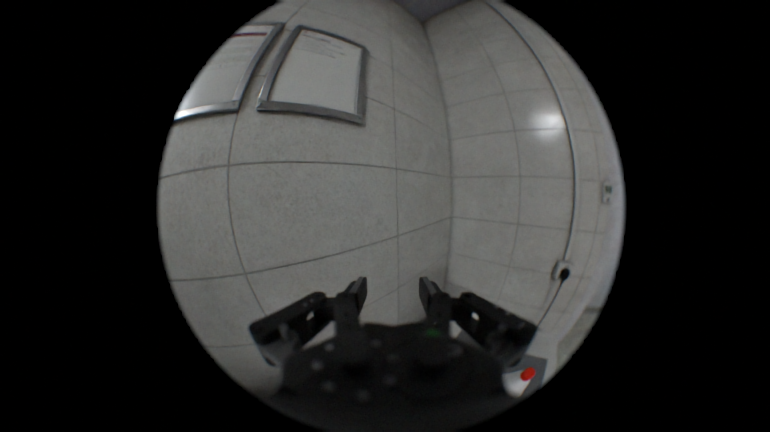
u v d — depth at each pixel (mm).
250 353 93
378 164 346
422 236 503
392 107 361
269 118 161
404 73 384
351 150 291
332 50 195
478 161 535
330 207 271
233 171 132
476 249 577
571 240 224
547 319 237
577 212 206
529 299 346
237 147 130
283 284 200
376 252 361
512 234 445
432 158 518
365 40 249
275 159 186
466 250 618
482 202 545
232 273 127
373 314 366
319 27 140
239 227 147
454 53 445
